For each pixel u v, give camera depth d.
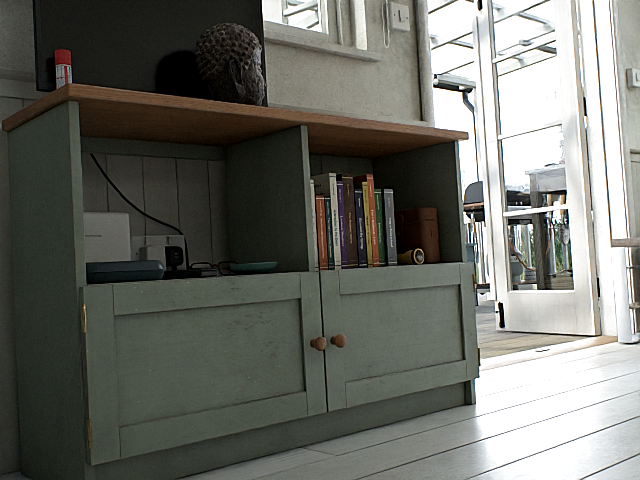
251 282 1.536
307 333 1.622
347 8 2.419
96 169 1.738
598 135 3.450
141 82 1.634
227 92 1.601
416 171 2.139
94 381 1.302
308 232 1.676
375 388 1.744
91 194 1.726
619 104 3.391
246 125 1.654
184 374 1.428
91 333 1.305
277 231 1.755
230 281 1.502
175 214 1.867
